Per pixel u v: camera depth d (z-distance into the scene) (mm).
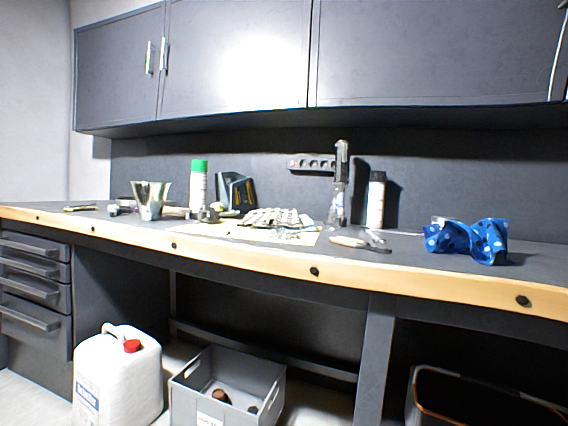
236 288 1382
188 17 1103
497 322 458
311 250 599
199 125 1261
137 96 1233
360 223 1131
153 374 955
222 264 676
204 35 1073
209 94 1071
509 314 451
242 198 1186
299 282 602
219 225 876
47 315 1020
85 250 1011
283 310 1289
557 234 870
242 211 1184
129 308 1234
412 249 658
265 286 634
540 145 876
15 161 1650
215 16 1050
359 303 554
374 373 537
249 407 1018
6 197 1625
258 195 1300
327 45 884
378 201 1000
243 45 1005
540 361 912
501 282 415
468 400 820
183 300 1524
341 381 1195
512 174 910
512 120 818
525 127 881
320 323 1223
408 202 1055
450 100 751
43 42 1743
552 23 662
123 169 1661
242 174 1328
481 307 467
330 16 875
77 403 899
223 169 1368
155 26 1178
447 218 880
